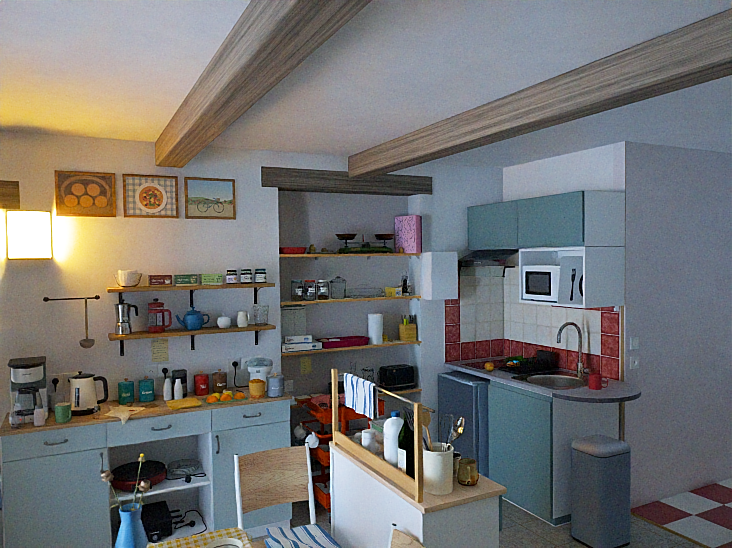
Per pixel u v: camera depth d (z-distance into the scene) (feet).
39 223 10.992
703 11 6.031
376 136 11.973
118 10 5.812
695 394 14.148
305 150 13.399
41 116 9.963
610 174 13.189
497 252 14.911
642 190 13.092
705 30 6.175
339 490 8.646
